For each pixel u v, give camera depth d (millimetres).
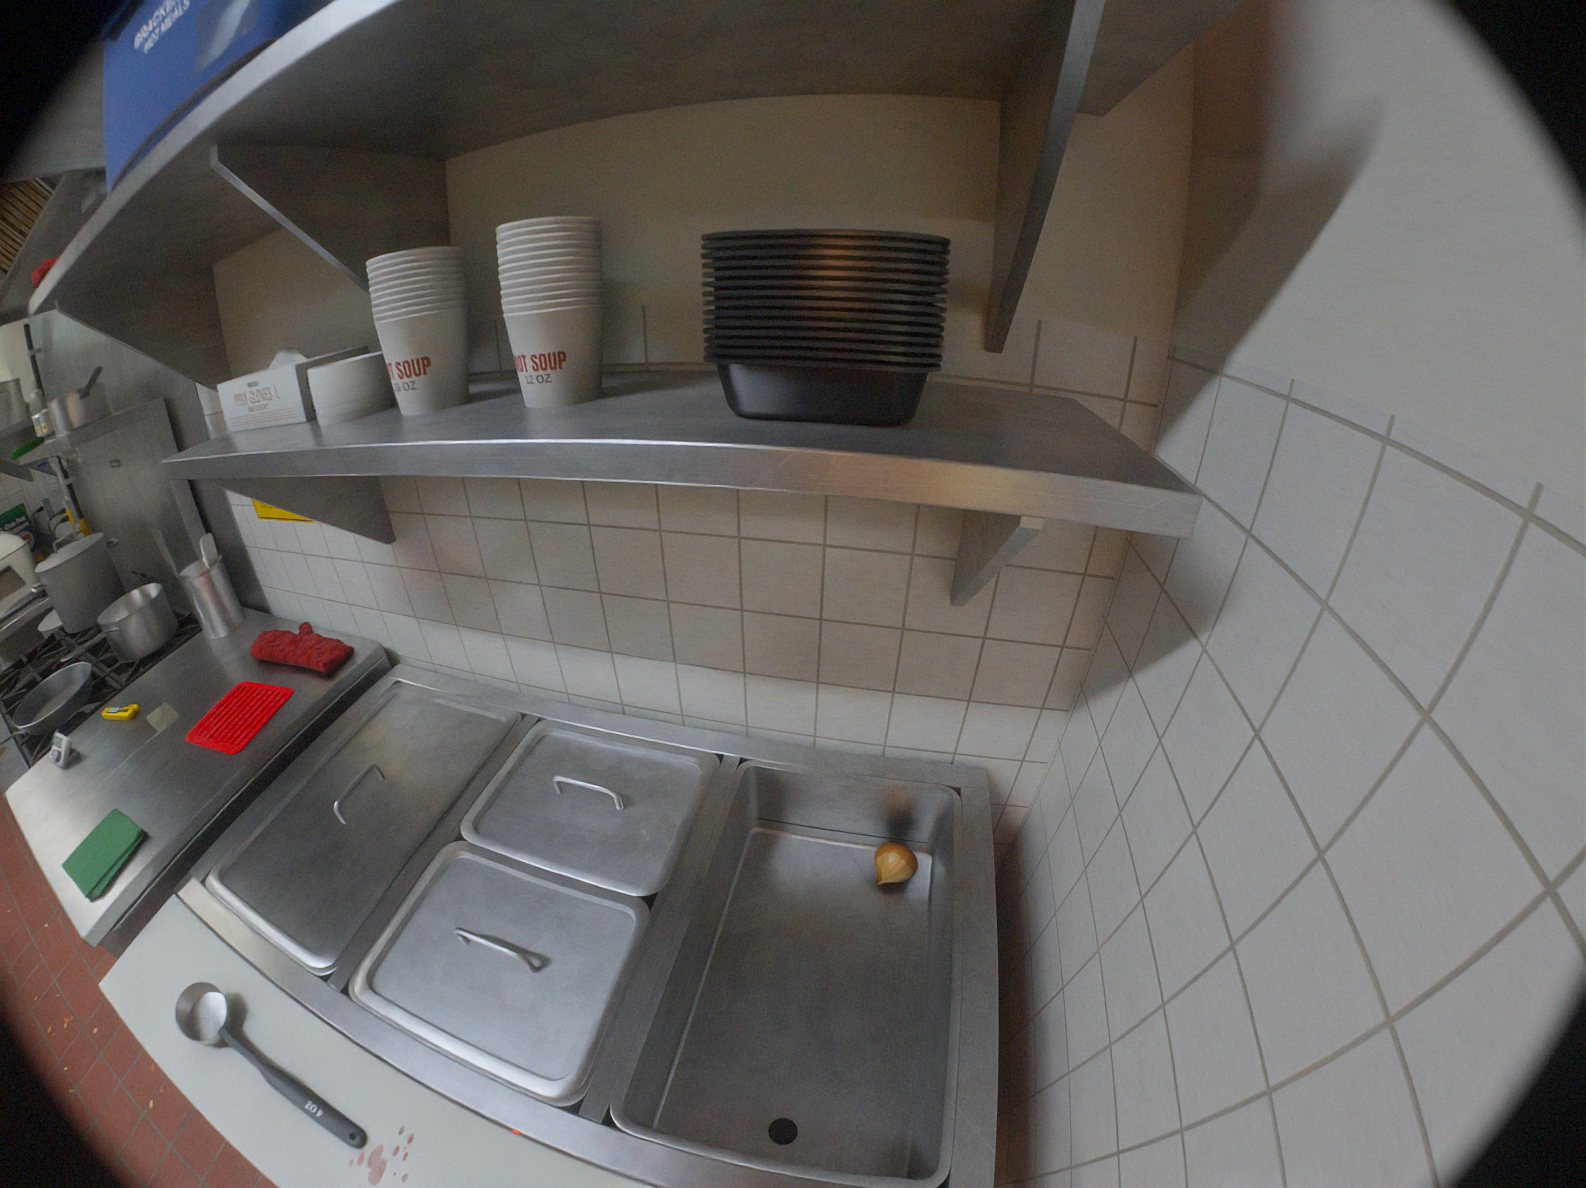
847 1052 584
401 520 841
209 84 197
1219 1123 215
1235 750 345
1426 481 180
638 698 919
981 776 801
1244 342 355
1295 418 297
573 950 558
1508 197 89
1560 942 64
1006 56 310
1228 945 289
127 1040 658
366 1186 275
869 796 814
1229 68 282
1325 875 219
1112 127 399
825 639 781
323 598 1008
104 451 909
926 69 361
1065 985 543
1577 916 61
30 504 1542
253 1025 378
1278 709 301
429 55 257
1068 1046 479
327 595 998
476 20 228
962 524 653
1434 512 175
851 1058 576
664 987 525
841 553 710
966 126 436
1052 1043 521
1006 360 552
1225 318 381
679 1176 349
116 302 480
